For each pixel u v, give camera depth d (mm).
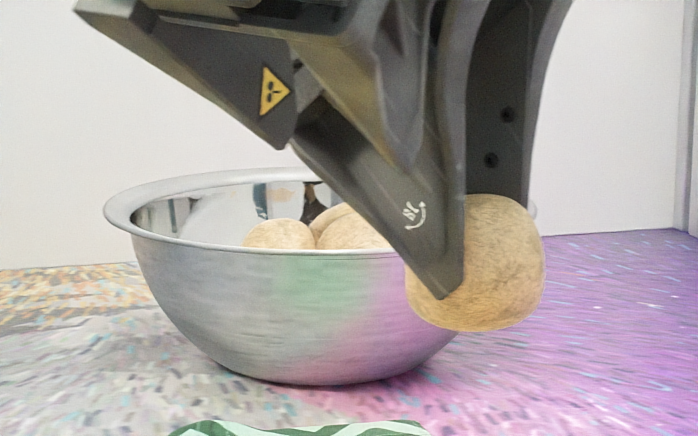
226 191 917
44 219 1044
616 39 1149
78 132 1039
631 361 842
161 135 1057
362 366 774
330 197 936
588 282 1020
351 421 740
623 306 959
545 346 870
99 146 1045
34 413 749
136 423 735
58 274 1032
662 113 1174
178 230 889
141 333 891
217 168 1074
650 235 1169
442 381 804
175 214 889
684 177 1174
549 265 1068
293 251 714
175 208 889
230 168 1077
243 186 923
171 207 886
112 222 778
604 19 1143
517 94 522
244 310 748
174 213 888
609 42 1148
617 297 981
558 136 1151
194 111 1061
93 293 982
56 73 1026
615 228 1181
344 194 498
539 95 528
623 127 1166
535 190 1154
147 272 791
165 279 772
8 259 1042
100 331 894
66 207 1047
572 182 1162
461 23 461
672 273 1047
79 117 1037
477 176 536
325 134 507
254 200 927
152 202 868
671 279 1030
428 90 483
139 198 857
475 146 535
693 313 944
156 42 392
